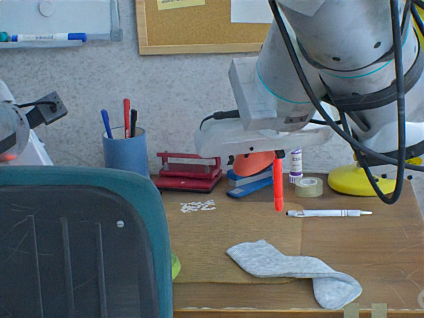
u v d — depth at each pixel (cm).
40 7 147.1
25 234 97.0
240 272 115.0
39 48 151.5
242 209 136.1
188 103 152.0
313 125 112.4
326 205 136.7
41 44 145.8
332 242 123.2
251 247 120.1
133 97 152.8
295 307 105.7
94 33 148.2
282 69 96.7
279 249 121.2
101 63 151.3
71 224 96.1
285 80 97.8
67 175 96.6
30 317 99.4
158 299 98.3
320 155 152.7
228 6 144.1
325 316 104.9
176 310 106.8
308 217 132.4
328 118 77.4
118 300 97.6
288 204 137.1
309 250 121.1
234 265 117.1
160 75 150.8
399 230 126.0
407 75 80.5
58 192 95.4
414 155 89.4
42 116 135.6
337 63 76.4
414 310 103.5
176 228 130.2
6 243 97.5
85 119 155.2
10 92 142.6
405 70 80.2
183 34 146.6
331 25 70.6
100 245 96.1
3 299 99.2
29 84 154.0
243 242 124.1
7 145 121.9
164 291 98.6
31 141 135.3
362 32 72.1
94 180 96.2
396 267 114.6
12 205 96.4
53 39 146.9
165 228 97.5
